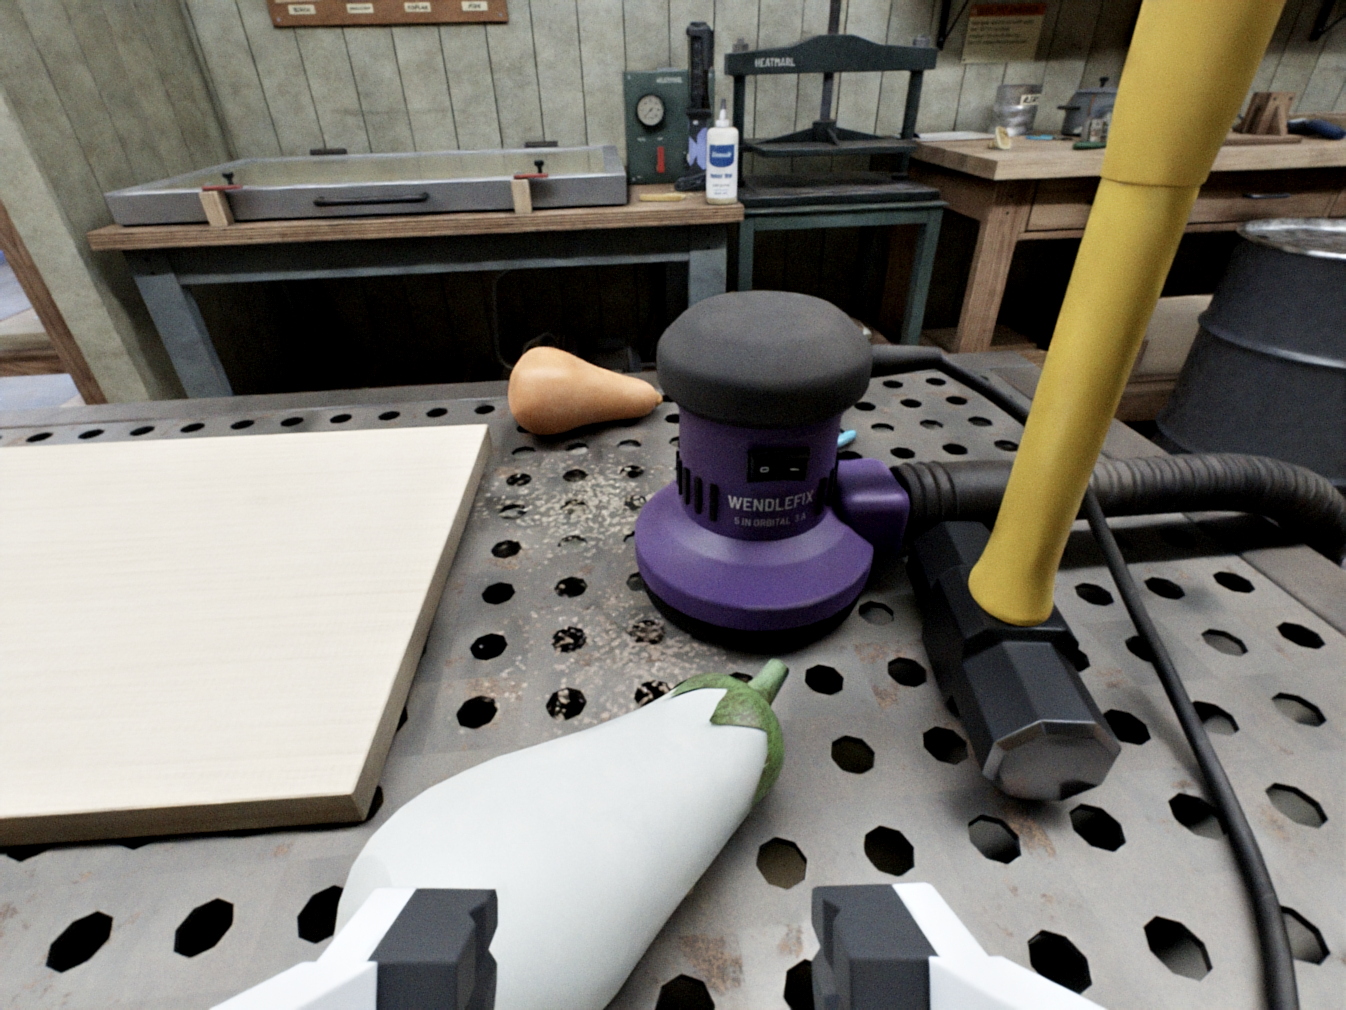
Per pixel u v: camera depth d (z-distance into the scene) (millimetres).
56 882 237
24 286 1488
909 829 246
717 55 2013
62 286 1450
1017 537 248
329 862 241
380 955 68
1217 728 353
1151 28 168
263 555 365
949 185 1883
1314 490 365
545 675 313
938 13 2010
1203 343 1706
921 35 1756
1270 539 386
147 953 217
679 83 1652
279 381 2228
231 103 1960
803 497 304
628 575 373
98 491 427
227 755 257
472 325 2383
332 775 249
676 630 336
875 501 328
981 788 259
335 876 236
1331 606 339
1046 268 2476
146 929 223
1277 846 238
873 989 68
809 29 2000
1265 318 1534
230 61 1906
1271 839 240
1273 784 259
